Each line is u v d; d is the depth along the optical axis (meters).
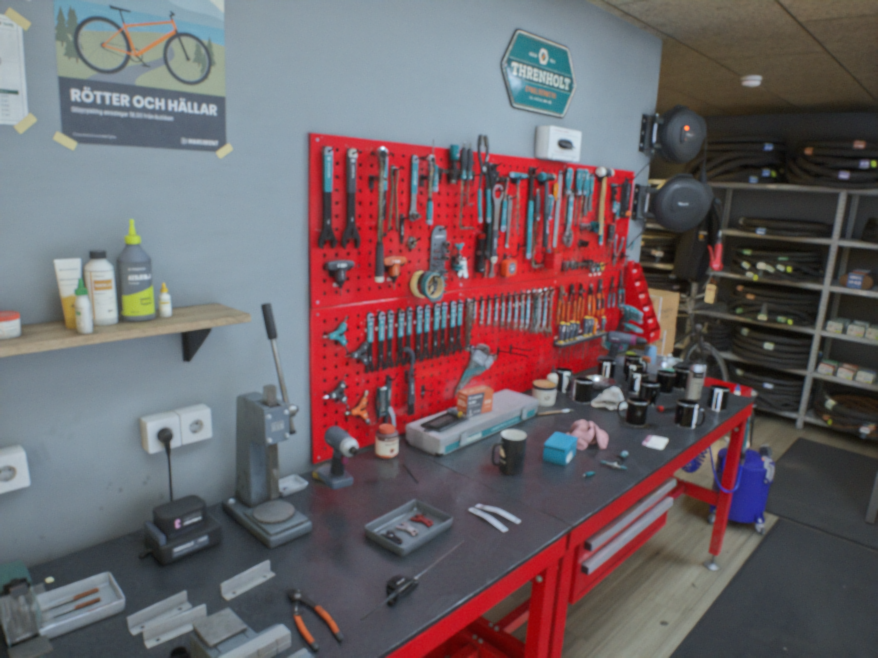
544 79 2.361
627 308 3.012
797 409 4.912
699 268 5.098
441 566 1.421
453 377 2.305
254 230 1.604
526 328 2.568
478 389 2.229
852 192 4.376
